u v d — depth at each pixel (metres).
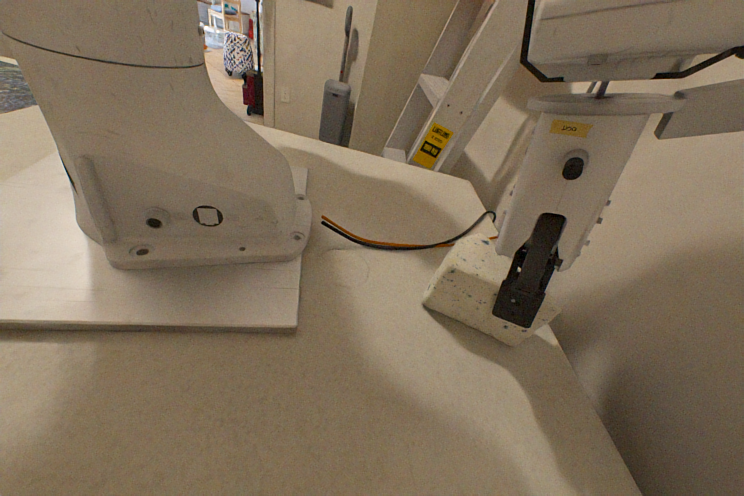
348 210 0.381
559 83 0.485
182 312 0.201
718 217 0.243
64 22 0.141
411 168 0.557
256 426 0.170
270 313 0.218
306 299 0.251
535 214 0.164
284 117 2.313
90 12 0.142
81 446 0.145
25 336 0.176
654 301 0.277
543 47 0.103
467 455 0.187
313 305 0.248
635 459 0.264
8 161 0.290
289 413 0.180
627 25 0.087
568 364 0.271
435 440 0.189
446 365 0.235
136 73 0.166
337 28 1.890
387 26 0.810
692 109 0.132
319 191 0.400
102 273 0.208
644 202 0.306
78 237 0.227
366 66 0.881
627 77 0.128
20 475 0.132
